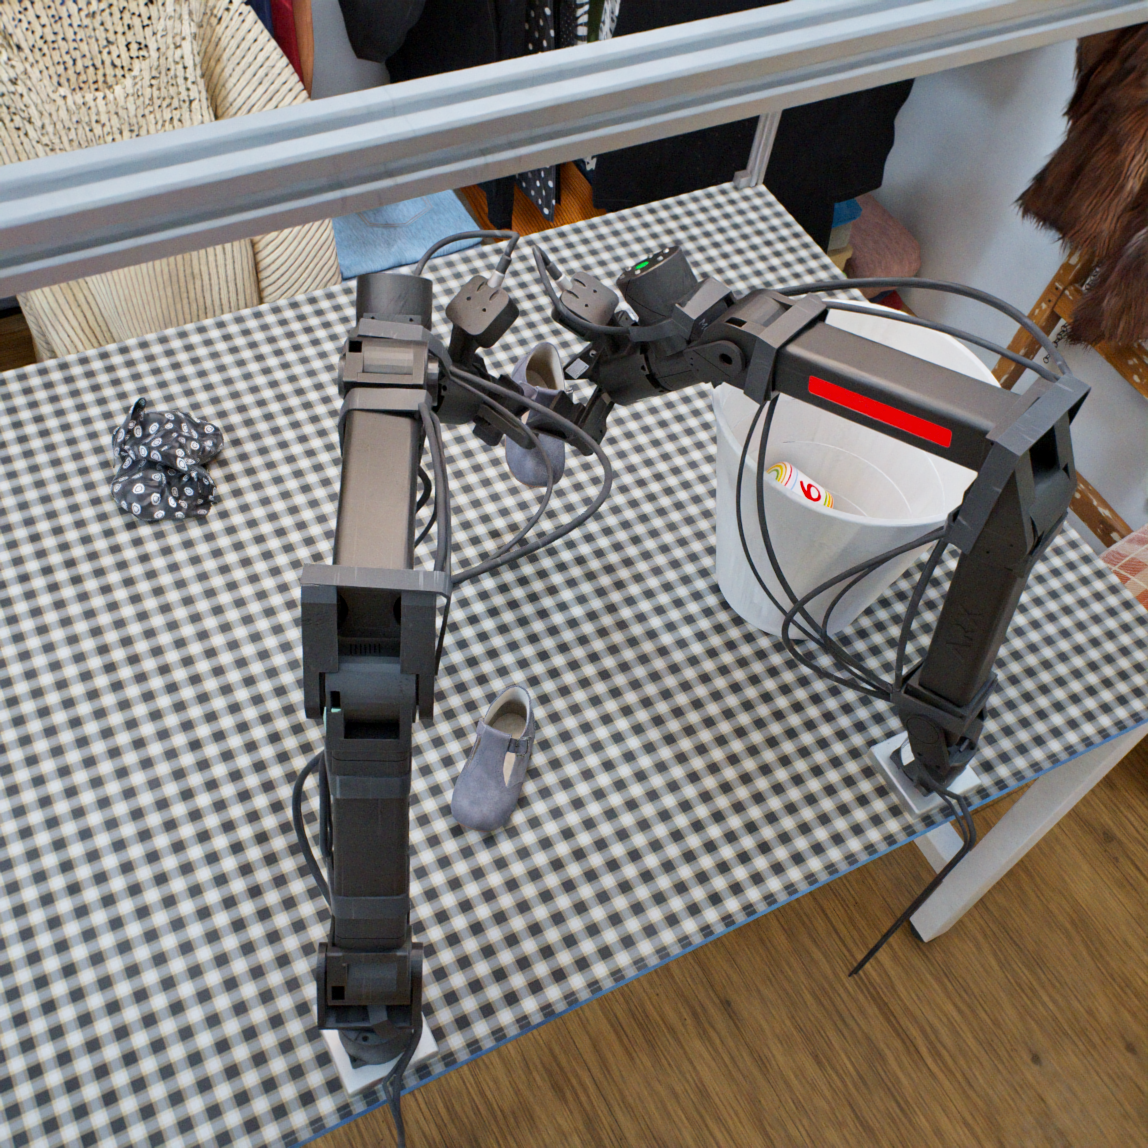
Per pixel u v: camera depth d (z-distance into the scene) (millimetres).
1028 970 2010
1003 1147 1850
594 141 323
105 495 1360
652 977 1943
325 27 2027
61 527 1330
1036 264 2374
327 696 826
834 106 1912
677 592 1362
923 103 2483
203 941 1096
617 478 1446
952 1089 1891
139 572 1308
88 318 1648
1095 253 1900
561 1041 1874
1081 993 1997
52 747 1186
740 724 1275
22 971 1066
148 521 1346
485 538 1378
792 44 331
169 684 1236
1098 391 2351
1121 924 2072
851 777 1253
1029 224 2355
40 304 1578
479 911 1136
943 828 1892
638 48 324
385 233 1953
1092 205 1876
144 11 1440
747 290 1654
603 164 1876
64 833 1139
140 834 1146
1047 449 968
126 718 1211
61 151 1438
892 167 2625
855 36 338
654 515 1420
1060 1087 1909
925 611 1381
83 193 270
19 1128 997
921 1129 1853
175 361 1481
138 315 1668
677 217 1725
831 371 972
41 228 268
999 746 1291
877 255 2537
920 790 1229
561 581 1355
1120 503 2400
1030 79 2236
